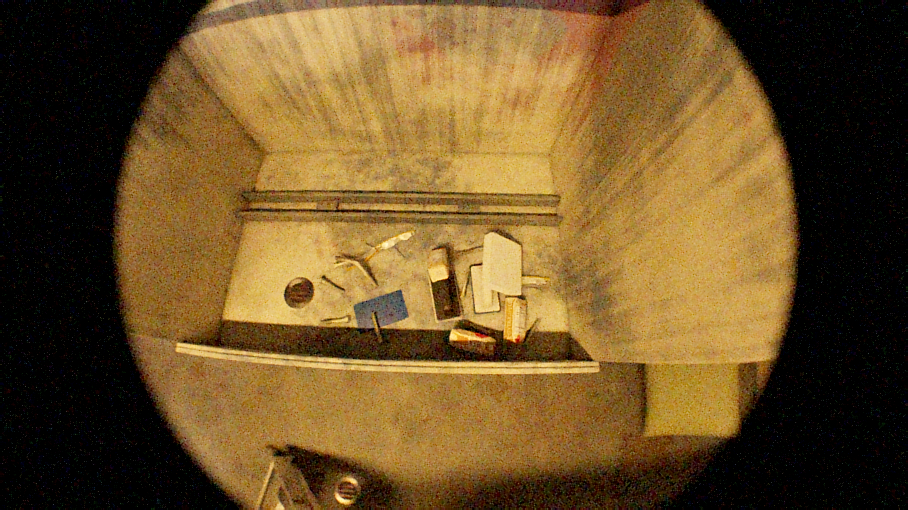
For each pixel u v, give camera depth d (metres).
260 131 0.814
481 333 0.726
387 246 0.790
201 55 0.557
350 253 0.794
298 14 0.503
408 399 1.378
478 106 0.735
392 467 1.271
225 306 0.737
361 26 0.536
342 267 0.780
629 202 0.480
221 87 0.652
